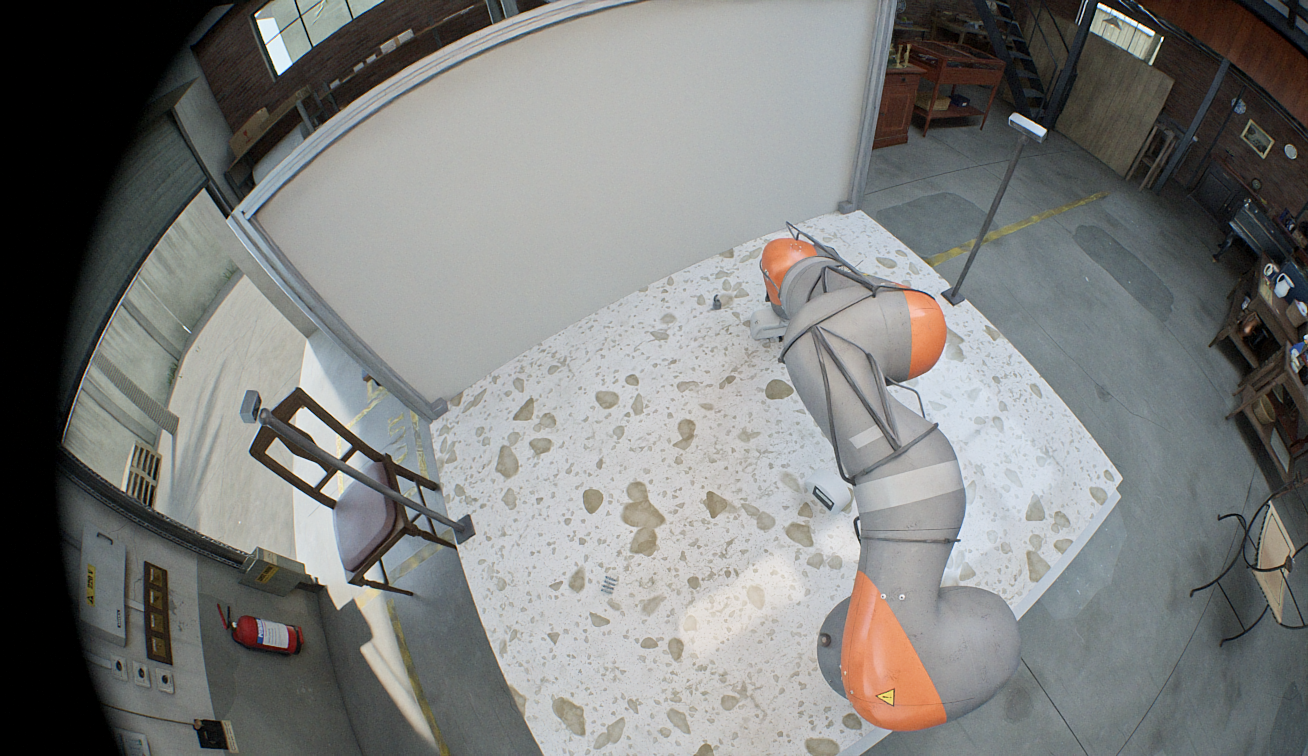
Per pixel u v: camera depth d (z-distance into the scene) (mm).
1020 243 2584
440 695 1345
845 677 454
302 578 1223
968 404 1047
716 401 1036
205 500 1554
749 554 885
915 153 3073
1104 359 2162
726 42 675
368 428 1890
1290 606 1401
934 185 2838
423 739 1239
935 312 486
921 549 431
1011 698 1417
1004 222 2685
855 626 455
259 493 1656
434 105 448
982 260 2459
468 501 914
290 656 1025
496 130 579
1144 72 2261
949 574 868
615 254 1040
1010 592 848
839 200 1340
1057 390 2042
